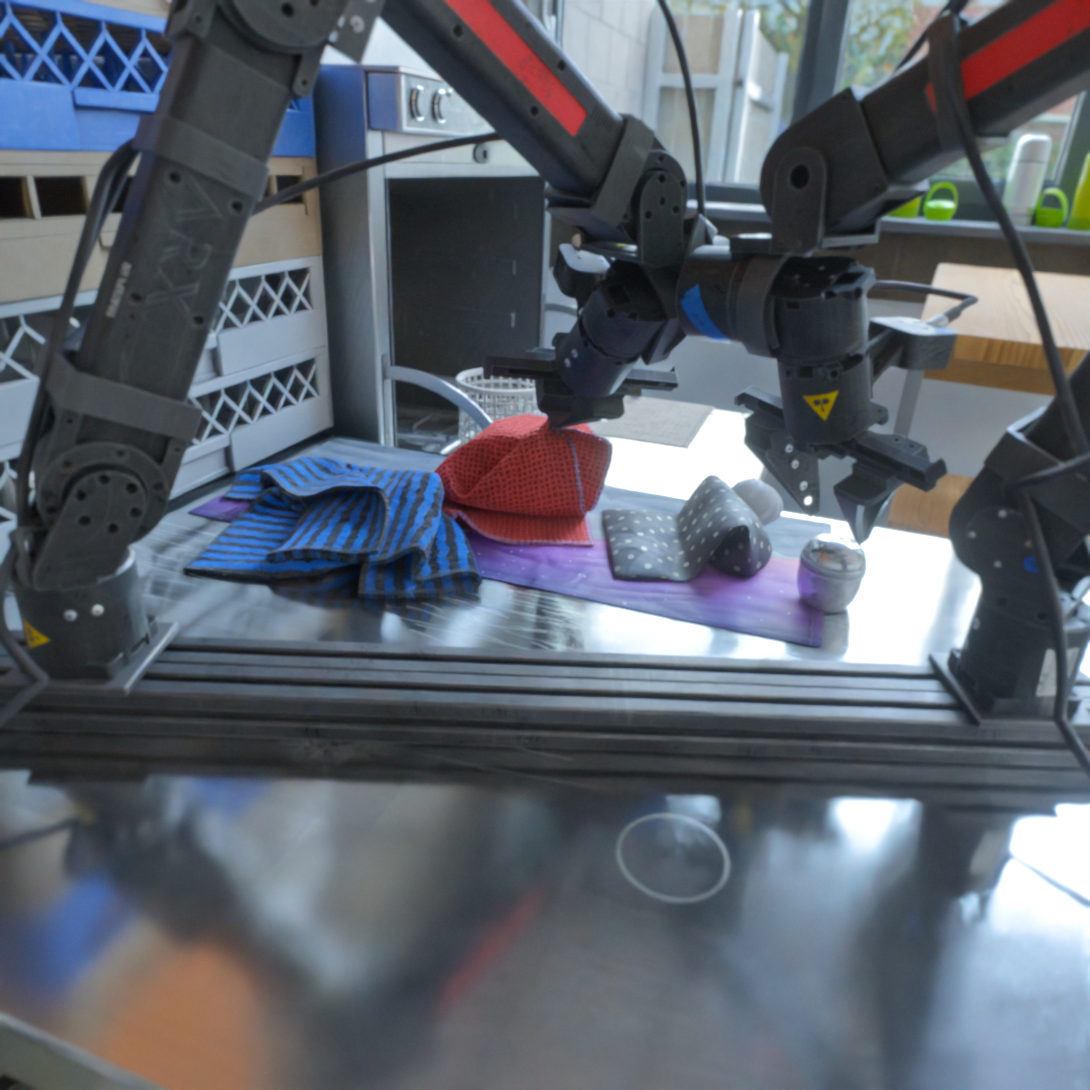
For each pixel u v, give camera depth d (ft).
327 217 2.963
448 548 2.175
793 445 1.982
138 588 1.538
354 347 3.134
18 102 1.805
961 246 7.337
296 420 2.972
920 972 1.164
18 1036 1.033
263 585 2.076
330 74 2.758
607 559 2.298
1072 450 1.351
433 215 4.703
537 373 2.183
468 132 3.202
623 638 1.933
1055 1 1.205
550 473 2.425
